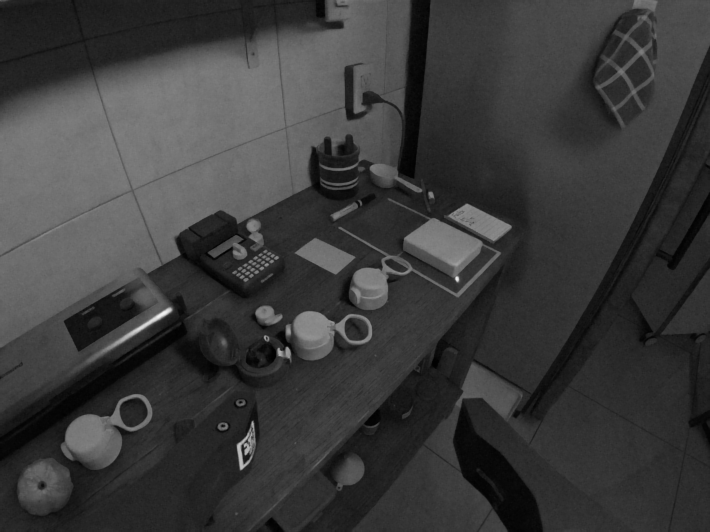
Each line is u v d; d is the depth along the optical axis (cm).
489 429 13.1
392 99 103.6
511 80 77.6
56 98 43.7
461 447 14.3
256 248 68.1
